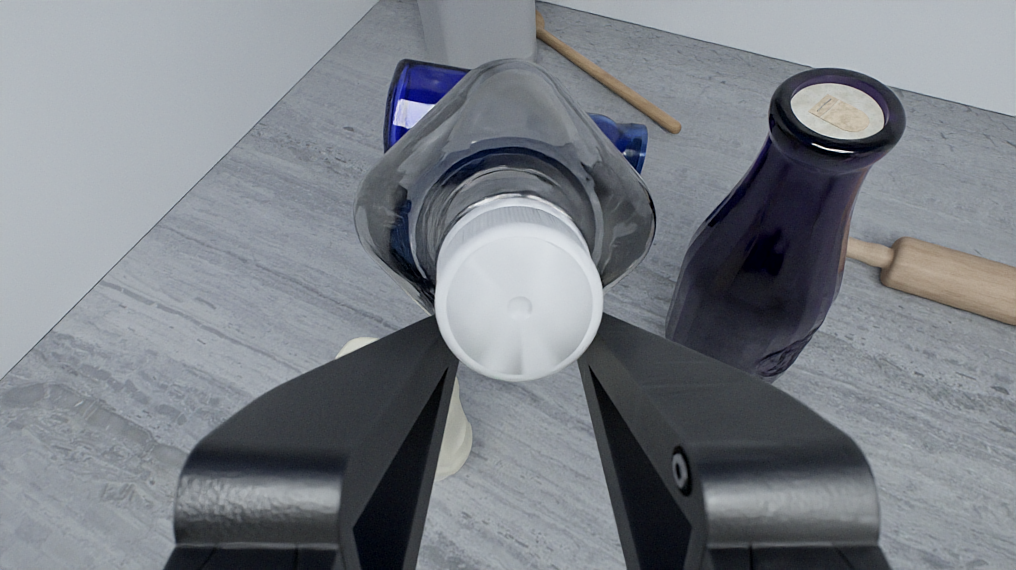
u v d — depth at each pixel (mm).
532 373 111
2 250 489
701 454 72
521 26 614
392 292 541
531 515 432
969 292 462
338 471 71
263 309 543
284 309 541
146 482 468
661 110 611
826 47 626
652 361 102
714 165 589
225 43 600
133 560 438
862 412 452
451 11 571
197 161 622
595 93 655
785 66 654
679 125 598
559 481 443
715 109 628
